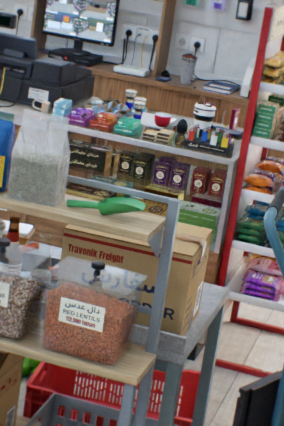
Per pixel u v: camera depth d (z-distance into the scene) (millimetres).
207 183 4549
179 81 6098
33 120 4513
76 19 6140
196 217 4551
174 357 2759
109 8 6071
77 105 4882
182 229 2923
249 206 4656
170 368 2772
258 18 6088
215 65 6233
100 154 4601
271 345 4911
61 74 4648
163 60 6212
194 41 6222
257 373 4564
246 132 4335
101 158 4604
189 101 5973
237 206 4418
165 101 6012
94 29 6124
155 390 4056
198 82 6157
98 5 6085
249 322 5083
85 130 4488
